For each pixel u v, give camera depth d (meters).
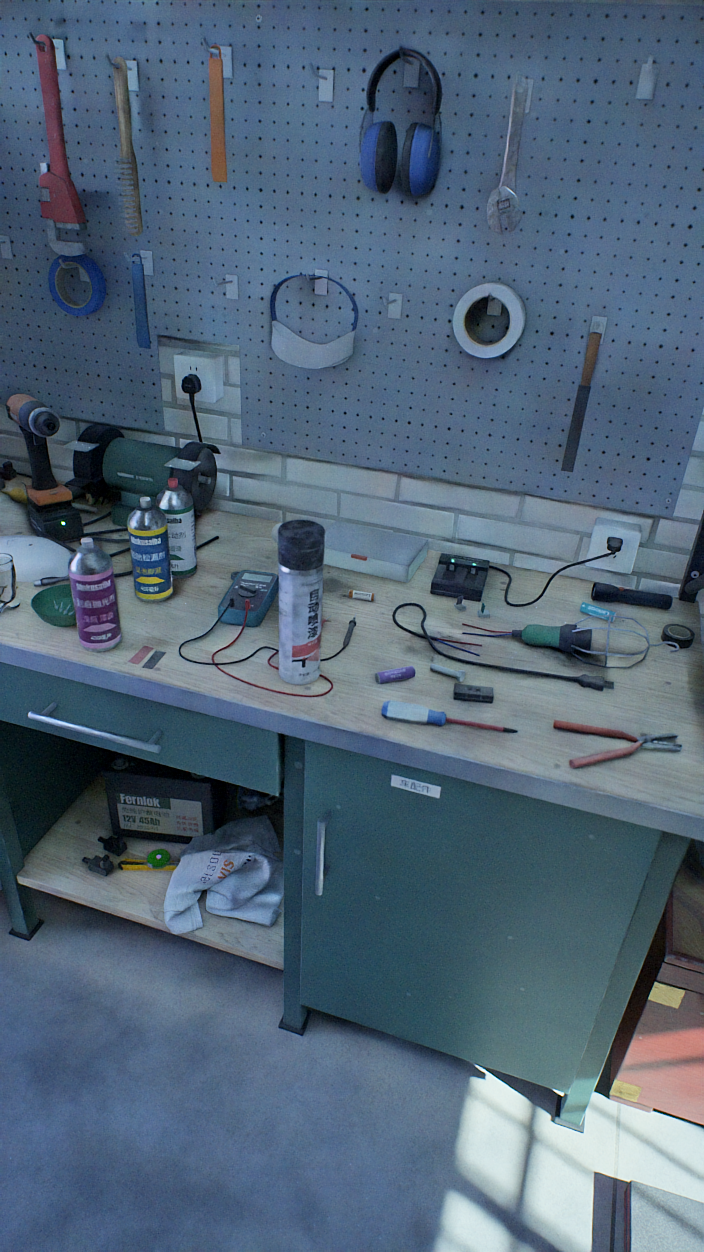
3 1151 1.458
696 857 1.522
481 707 1.230
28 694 1.377
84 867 1.761
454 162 1.301
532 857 1.206
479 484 1.561
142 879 1.741
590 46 1.174
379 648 1.352
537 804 1.152
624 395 1.398
